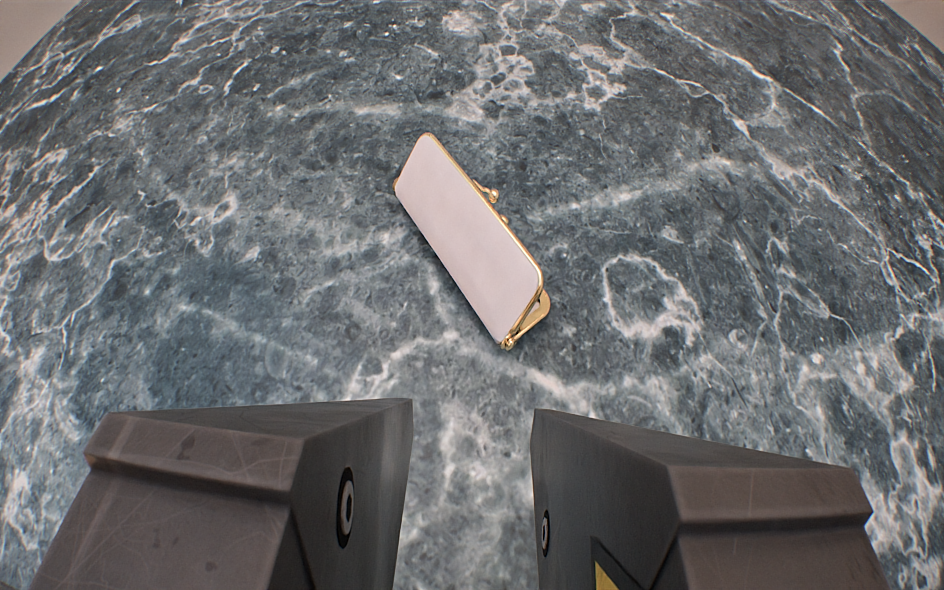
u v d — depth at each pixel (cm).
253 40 36.5
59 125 34.0
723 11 39.5
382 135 30.0
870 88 36.4
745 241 26.2
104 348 23.6
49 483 20.2
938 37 45.7
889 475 19.6
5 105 37.9
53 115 35.0
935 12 43.9
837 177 29.5
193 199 28.2
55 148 32.5
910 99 37.0
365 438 7.0
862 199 28.6
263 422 5.1
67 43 41.8
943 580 16.8
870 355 22.8
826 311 24.1
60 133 33.4
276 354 23.2
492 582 18.7
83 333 24.1
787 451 20.5
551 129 30.1
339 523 5.5
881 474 19.7
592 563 6.3
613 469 5.8
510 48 34.4
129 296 25.1
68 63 39.4
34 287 25.8
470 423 21.6
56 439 21.2
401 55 34.1
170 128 31.8
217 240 26.6
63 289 25.6
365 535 7.2
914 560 17.5
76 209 28.8
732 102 32.5
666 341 23.3
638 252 25.7
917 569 17.3
